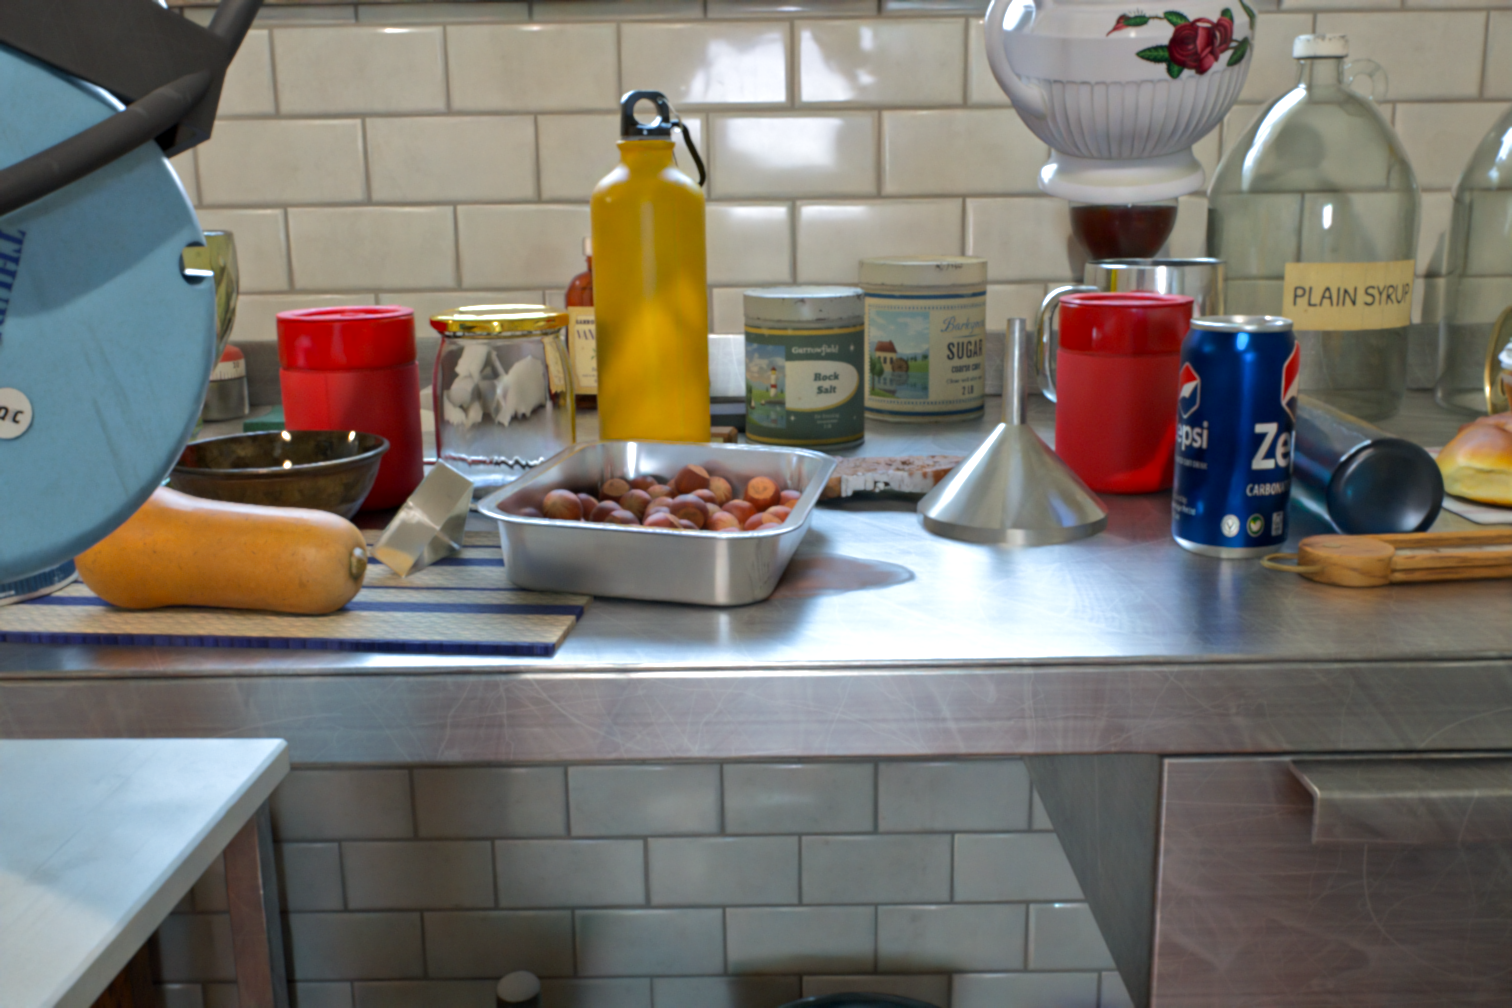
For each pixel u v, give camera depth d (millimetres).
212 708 608
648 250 881
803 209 1289
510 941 1449
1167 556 758
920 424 1167
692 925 1445
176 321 250
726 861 1430
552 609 666
